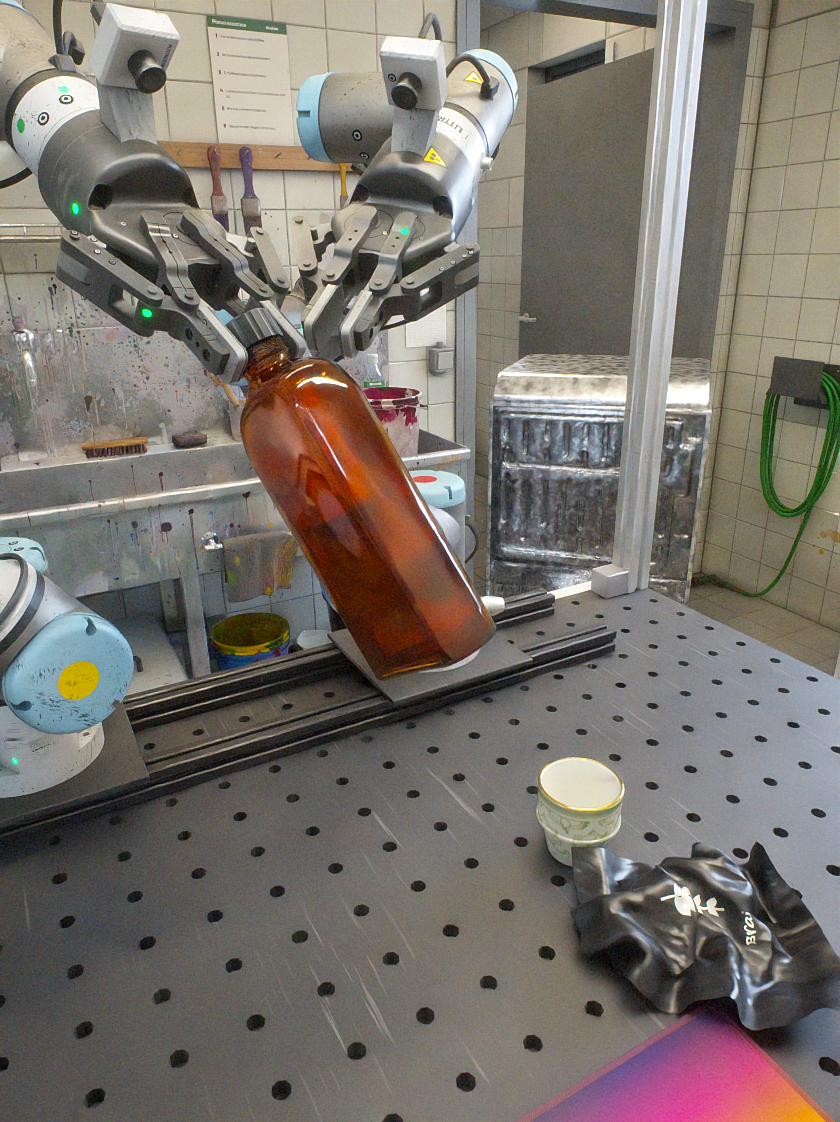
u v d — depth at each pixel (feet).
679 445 8.567
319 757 2.573
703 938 1.790
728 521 10.917
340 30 6.950
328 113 1.949
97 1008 1.727
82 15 6.051
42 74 1.457
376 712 2.727
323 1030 1.669
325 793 2.401
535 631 3.393
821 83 8.629
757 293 9.837
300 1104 1.525
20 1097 1.547
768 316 9.756
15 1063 1.612
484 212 14.800
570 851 2.063
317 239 1.645
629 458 3.577
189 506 5.992
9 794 2.223
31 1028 1.685
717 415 10.676
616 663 3.120
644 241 3.241
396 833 2.230
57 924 1.947
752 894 1.858
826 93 8.600
